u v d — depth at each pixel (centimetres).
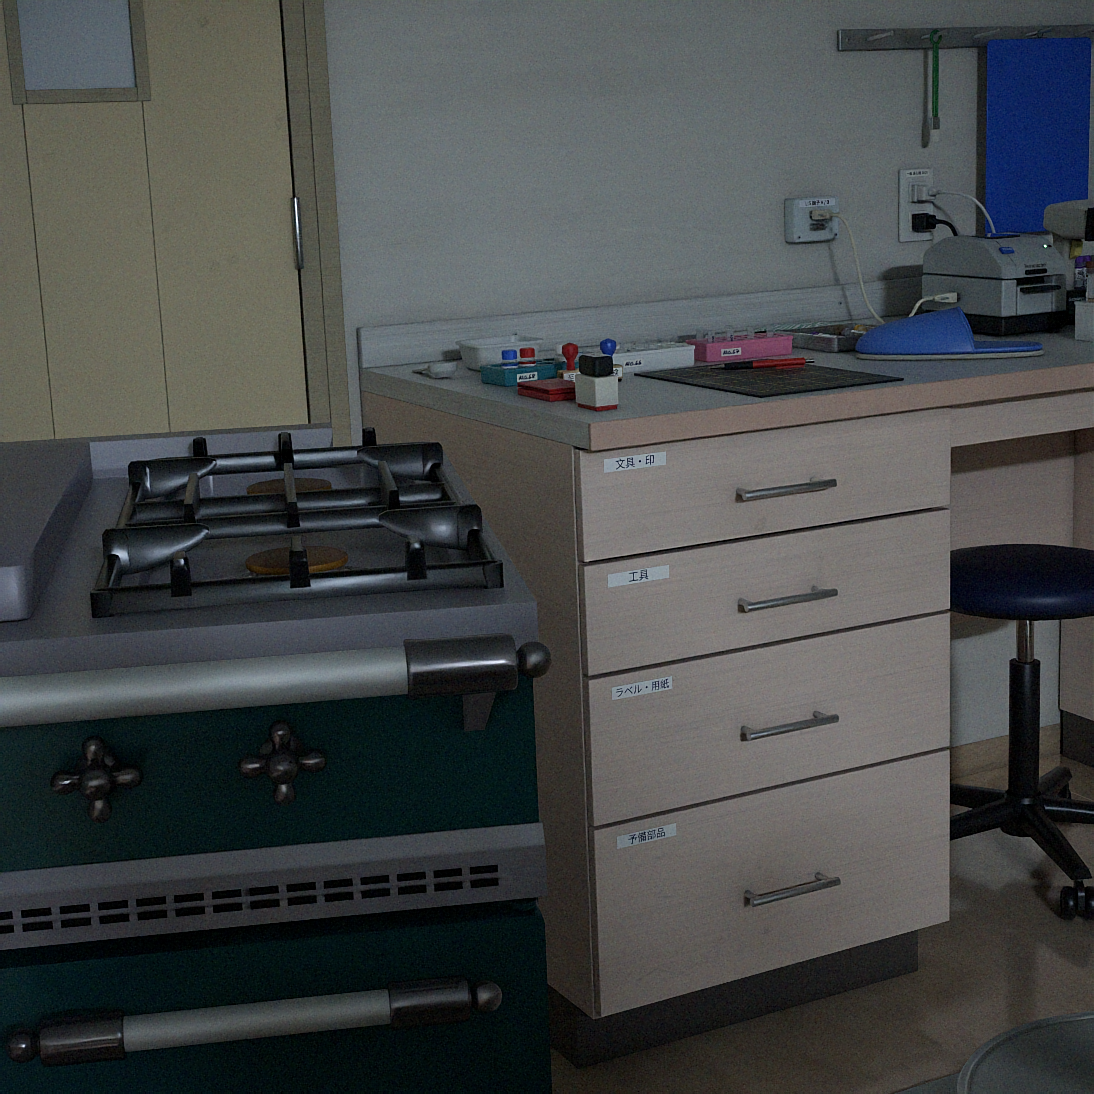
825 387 240.9
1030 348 263.9
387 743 121.1
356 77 275.7
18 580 118.5
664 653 235.8
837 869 254.3
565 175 293.8
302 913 121.3
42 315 259.7
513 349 257.7
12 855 118.9
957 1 322.3
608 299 300.9
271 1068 123.6
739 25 303.6
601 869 236.8
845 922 256.4
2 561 119.7
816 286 317.5
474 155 286.2
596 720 232.8
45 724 117.6
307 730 120.1
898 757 257.6
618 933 239.6
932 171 324.9
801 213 311.3
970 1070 76.6
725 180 307.1
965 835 303.9
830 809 252.0
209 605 119.9
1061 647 356.5
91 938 119.6
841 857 254.3
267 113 269.4
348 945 122.7
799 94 310.9
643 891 240.3
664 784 239.1
